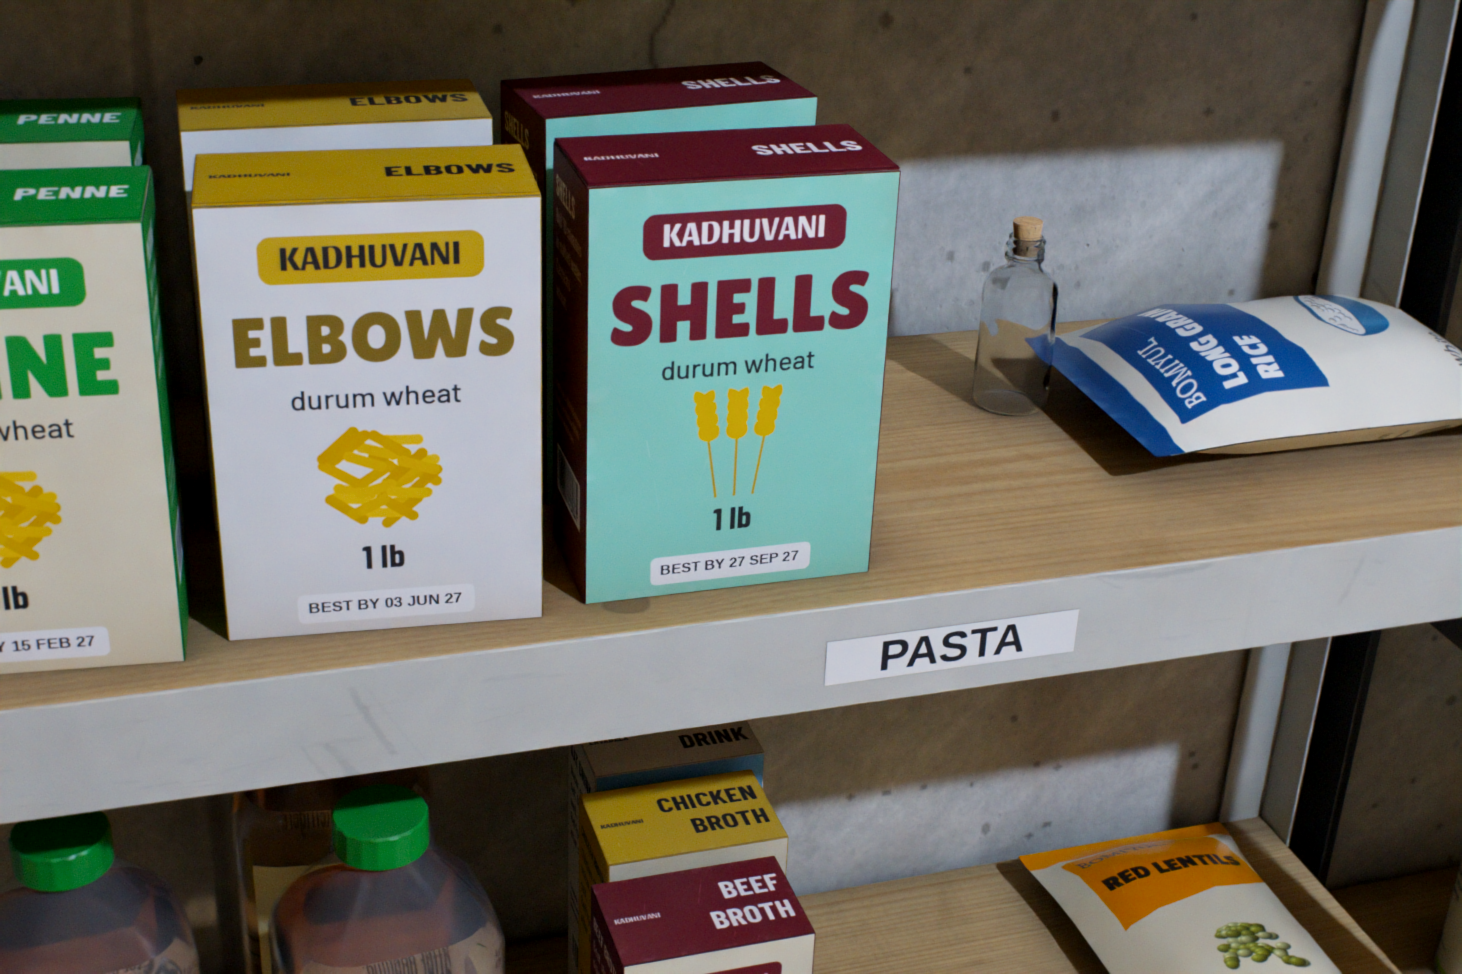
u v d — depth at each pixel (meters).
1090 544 0.902
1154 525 0.922
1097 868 1.253
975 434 1.004
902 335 1.131
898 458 0.975
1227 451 0.974
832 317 0.809
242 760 0.787
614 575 0.833
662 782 1.049
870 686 0.867
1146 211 1.144
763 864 0.989
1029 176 1.111
